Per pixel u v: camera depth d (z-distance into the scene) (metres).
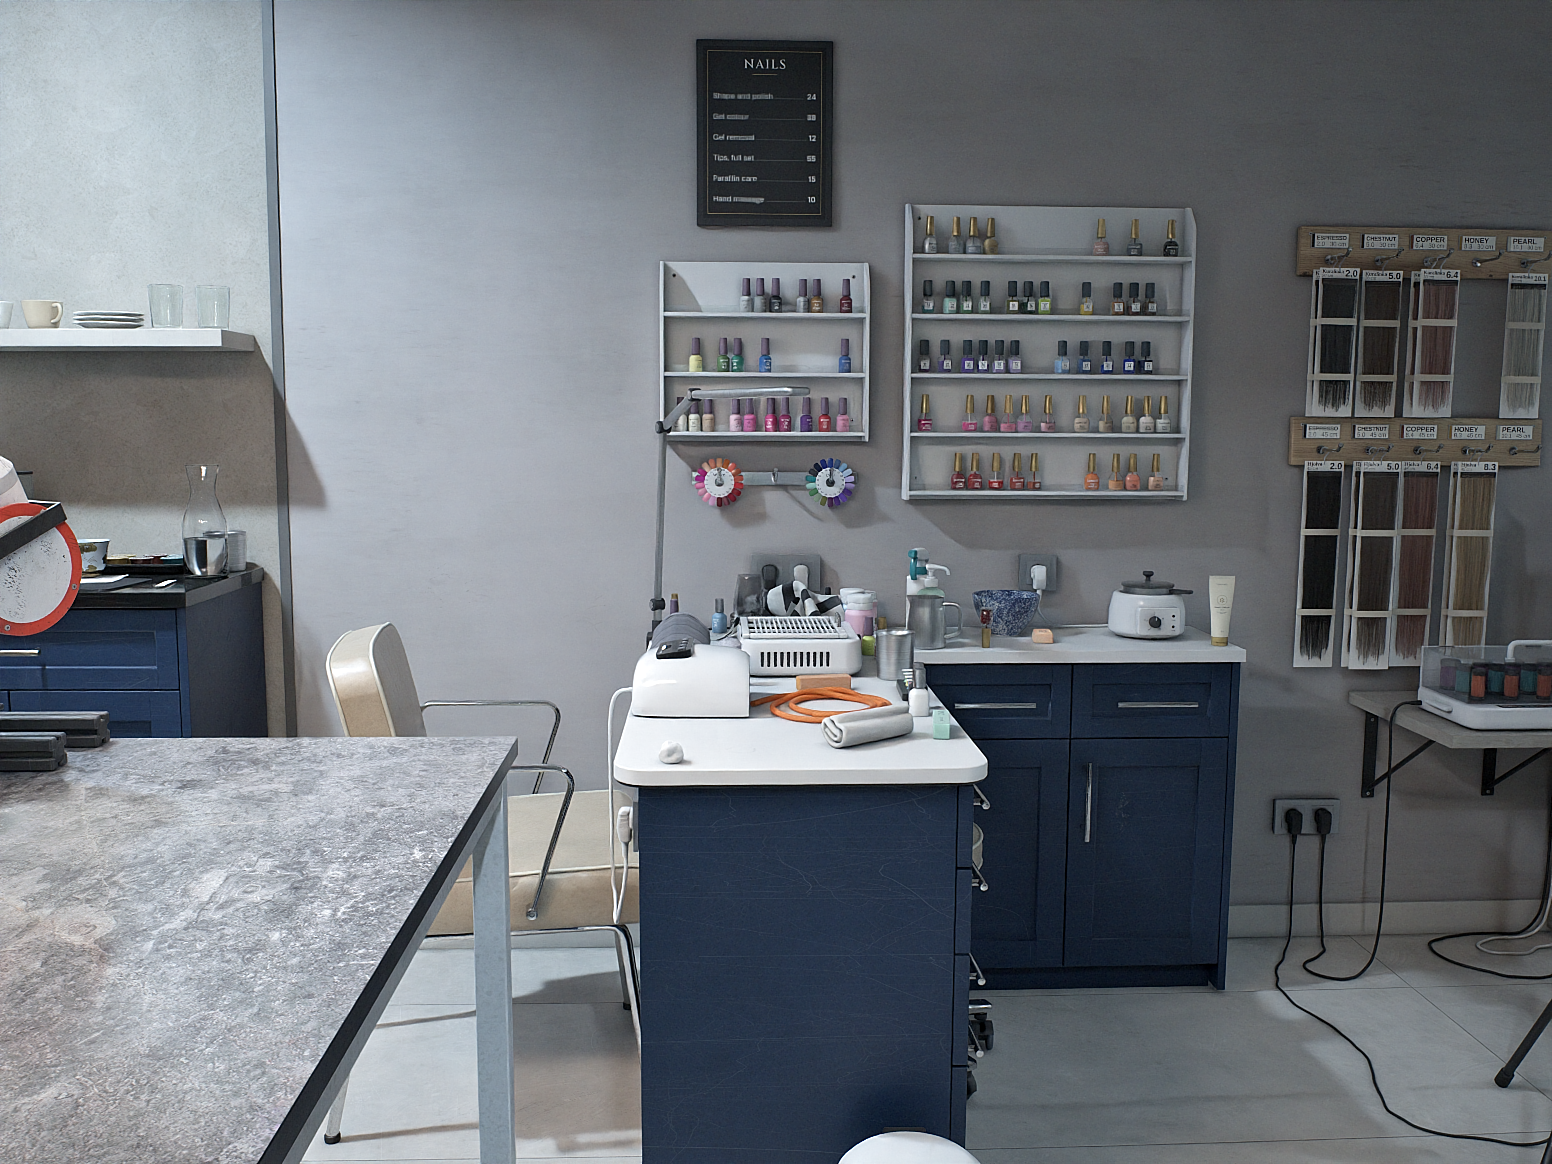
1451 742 2.671
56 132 2.845
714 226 2.930
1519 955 3.045
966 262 2.951
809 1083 1.859
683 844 1.812
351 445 2.949
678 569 3.012
